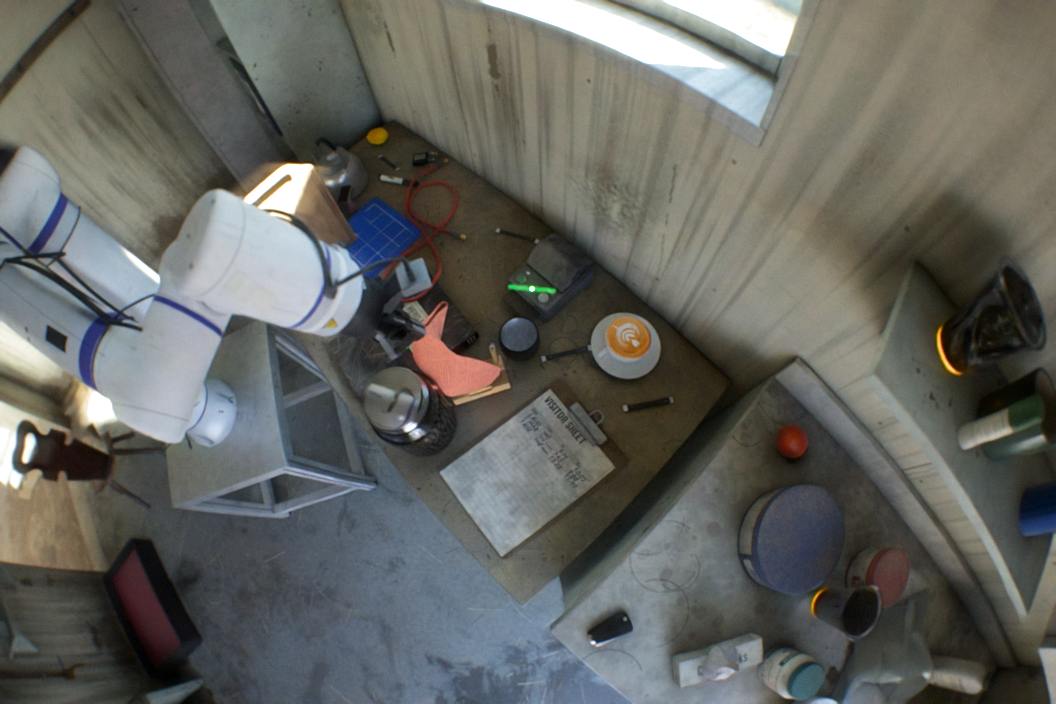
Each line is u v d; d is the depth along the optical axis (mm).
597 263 986
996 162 176
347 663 1312
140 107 1276
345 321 434
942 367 291
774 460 655
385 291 497
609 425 850
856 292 452
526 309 916
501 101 773
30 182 307
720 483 651
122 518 1531
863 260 412
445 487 826
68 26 593
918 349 300
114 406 300
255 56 802
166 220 1864
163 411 329
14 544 1411
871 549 547
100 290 552
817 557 521
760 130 410
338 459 1612
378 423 671
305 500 1422
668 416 848
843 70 269
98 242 513
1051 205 133
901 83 223
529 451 837
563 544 774
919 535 549
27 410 1346
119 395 303
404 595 1413
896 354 301
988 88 137
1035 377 182
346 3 833
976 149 191
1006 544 209
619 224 805
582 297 954
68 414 1713
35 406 1448
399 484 1566
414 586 1425
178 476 949
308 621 1375
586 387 881
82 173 1202
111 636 1092
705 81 443
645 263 833
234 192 2150
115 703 794
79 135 1057
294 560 1468
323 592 1420
